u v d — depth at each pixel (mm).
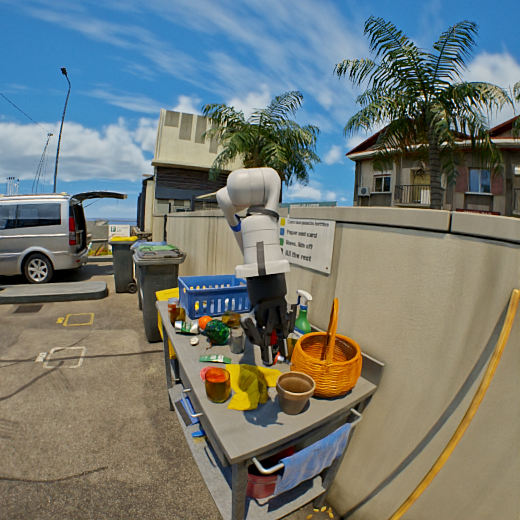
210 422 578
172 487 978
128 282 4180
